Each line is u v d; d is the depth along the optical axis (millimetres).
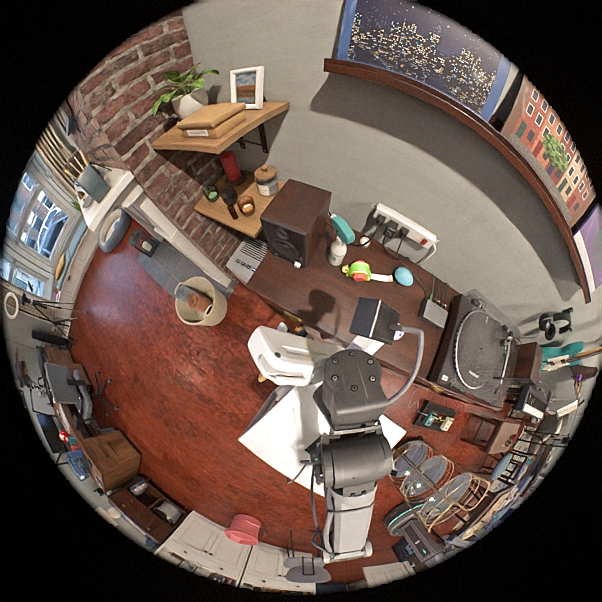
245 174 707
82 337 1232
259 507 841
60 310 1046
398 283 634
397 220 540
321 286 630
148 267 1507
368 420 145
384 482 930
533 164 95
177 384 1200
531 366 311
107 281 1468
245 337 1332
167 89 225
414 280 637
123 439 842
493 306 570
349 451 135
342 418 136
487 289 531
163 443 999
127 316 1354
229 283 1444
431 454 982
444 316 556
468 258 497
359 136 375
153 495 597
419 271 648
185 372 1236
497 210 287
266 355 214
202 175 627
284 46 170
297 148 507
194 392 1191
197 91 245
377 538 566
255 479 966
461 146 234
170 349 1285
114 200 324
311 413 511
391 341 227
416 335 579
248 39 143
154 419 1072
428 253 619
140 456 841
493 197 271
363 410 131
